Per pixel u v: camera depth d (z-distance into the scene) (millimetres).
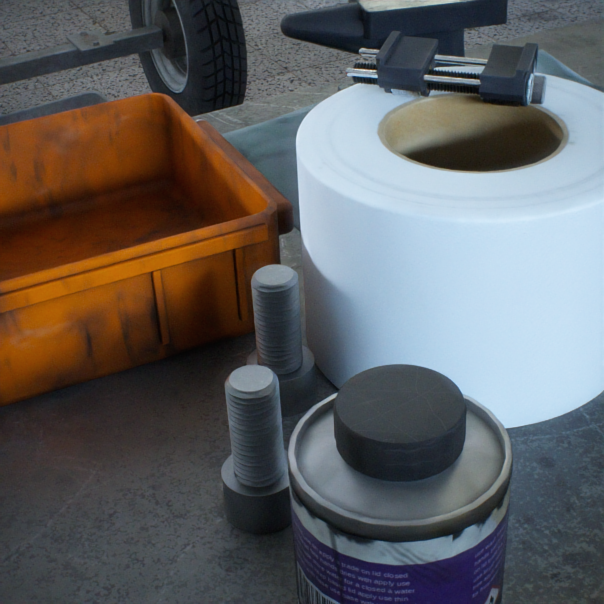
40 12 3635
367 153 476
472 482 353
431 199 441
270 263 537
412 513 344
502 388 473
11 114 2826
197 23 2459
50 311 498
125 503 459
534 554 423
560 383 480
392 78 500
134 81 3082
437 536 342
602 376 496
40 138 635
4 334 494
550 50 854
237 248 522
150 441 491
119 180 669
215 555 432
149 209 660
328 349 509
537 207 433
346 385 365
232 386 414
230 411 421
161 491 464
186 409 509
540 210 431
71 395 521
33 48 3351
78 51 2564
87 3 3684
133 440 492
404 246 444
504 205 435
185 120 619
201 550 434
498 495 350
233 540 438
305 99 796
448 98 524
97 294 504
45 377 514
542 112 506
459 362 466
